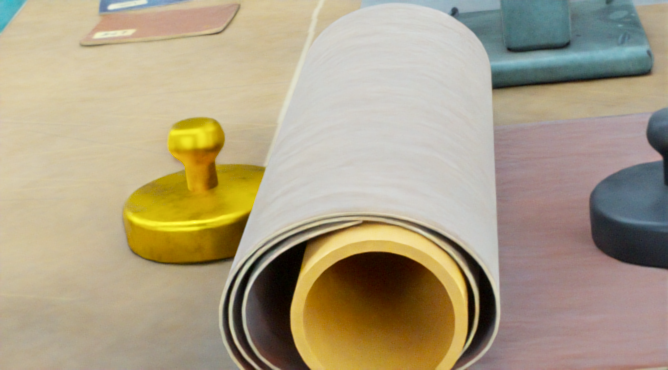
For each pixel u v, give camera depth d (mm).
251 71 964
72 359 615
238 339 558
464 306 530
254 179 720
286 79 938
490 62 866
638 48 856
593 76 861
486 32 921
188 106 912
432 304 593
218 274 676
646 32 937
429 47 725
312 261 534
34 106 953
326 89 679
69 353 620
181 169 810
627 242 626
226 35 1053
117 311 653
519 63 862
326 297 586
